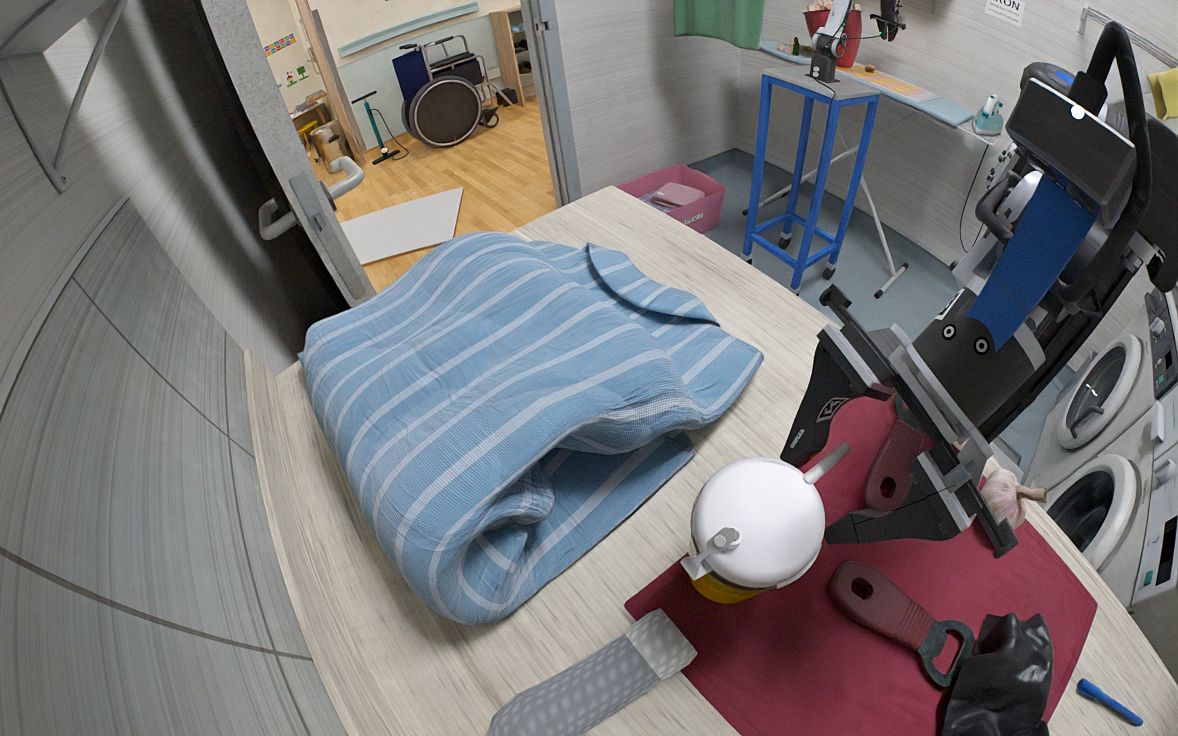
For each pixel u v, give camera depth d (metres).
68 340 0.120
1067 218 0.088
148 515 0.147
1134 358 0.586
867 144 1.209
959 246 1.505
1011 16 0.675
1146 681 0.118
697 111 1.974
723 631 0.274
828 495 0.323
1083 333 0.329
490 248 0.397
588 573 0.311
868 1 1.114
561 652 0.276
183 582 0.148
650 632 0.268
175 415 0.220
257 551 0.244
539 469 0.312
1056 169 0.070
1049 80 0.209
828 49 0.964
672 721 0.239
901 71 1.237
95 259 0.160
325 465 0.384
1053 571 0.233
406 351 0.318
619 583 0.304
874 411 0.363
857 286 1.715
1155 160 0.139
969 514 0.149
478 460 0.239
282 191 1.086
